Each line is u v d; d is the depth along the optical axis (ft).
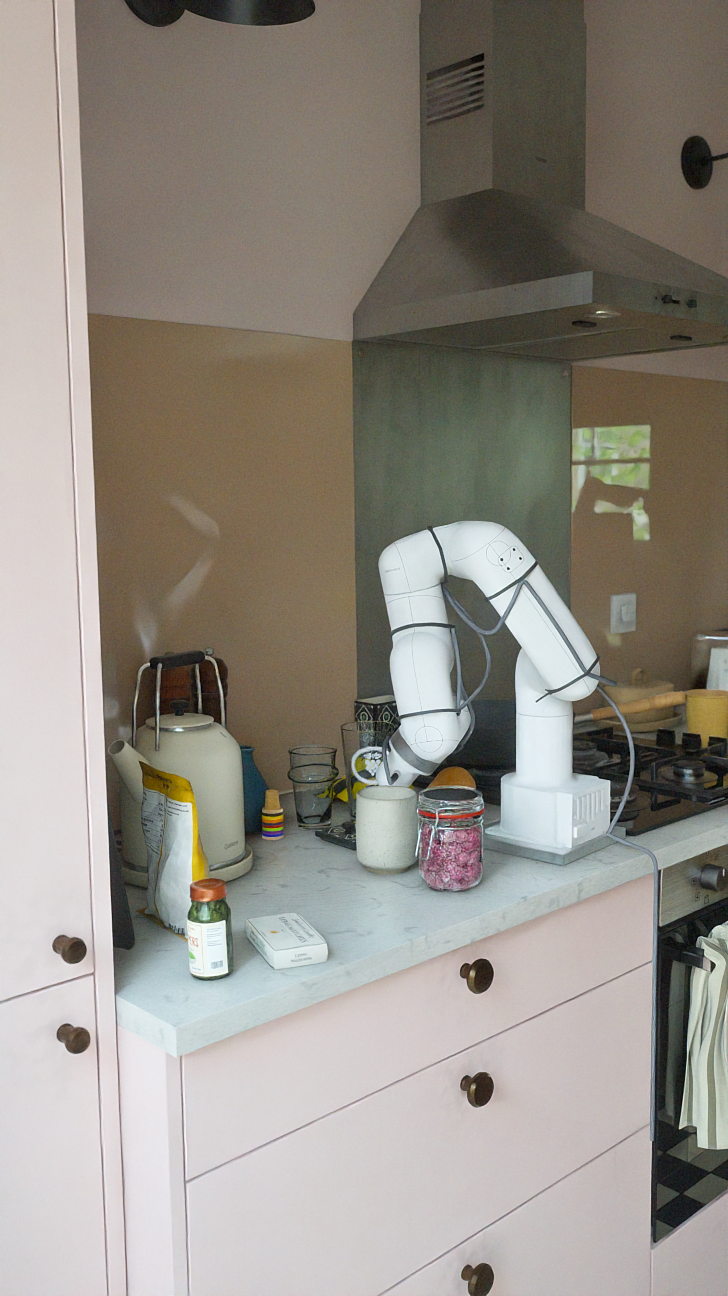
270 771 6.635
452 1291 4.881
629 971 5.608
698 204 9.096
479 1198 4.954
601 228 6.885
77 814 3.836
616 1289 5.721
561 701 5.540
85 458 3.754
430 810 4.894
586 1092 5.423
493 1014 4.924
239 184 6.211
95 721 3.851
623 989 5.564
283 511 6.556
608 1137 5.573
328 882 5.139
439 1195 4.779
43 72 3.564
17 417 3.592
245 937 4.505
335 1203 4.383
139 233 5.832
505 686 7.972
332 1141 4.348
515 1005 5.019
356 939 4.469
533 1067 5.138
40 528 3.672
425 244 6.770
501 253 6.204
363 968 4.286
